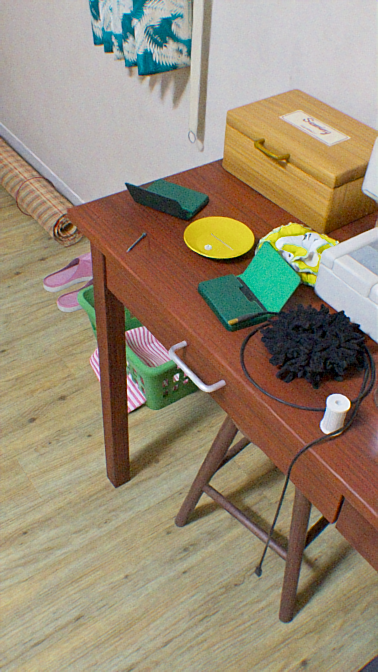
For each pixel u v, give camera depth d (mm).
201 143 1653
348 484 767
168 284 1007
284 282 959
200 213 1146
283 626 1410
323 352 858
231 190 1203
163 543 1532
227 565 1501
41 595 1435
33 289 2144
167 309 971
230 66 1457
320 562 1517
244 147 1181
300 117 1173
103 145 2087
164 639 1380
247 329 944
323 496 873
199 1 1407
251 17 1349
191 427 1774
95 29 1604
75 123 2190
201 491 1464
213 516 1588
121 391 1416
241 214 1149
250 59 1397
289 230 1058
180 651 1365
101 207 1146
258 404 859
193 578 1476
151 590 1453
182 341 1032
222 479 1662
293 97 1229
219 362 902
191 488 1476
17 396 1824
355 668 1357
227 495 1630
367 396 864
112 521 1567
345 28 1172
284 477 1675
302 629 1408
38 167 2580
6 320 2036
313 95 1291
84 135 2170
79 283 2175
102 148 2100
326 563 1515
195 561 1505
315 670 1351
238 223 1099
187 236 1070
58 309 2081
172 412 1808
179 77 1625
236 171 1226
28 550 1506
